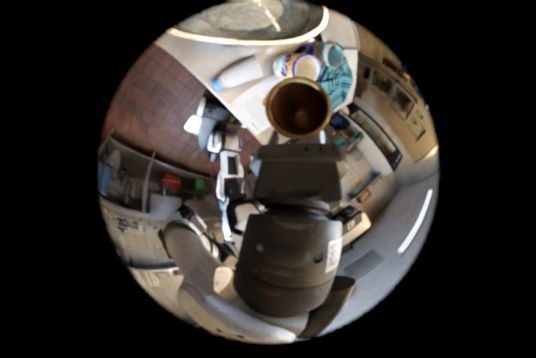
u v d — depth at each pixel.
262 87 0.218
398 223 0.428
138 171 0.548
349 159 1.844
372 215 1.239
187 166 1.275
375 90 0.656
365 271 0.343
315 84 0.091
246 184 2.144
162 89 0.328
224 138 0.598
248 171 2.280
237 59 0.125
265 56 0.137
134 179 0.521
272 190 0.080
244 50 0.109
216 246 0.278
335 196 0.063
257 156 0.106
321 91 0.093
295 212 0.061
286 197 0.068
